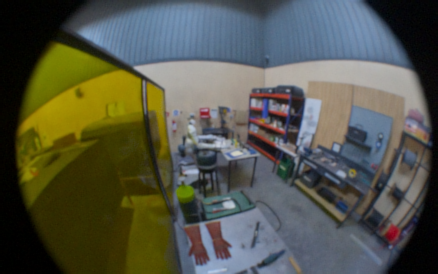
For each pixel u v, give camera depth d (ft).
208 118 13.128
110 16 3.623
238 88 12.796
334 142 6.185
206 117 12.040
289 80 9.812
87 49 0.435
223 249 2.158
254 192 7.669
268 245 2.233
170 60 9.466
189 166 7.857
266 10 8.067
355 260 1.672
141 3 4.458
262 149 12.805
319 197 5.859
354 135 4.264
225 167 10.574
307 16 4.577
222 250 2.133
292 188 7.770
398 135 1.922
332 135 6.665
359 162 4.278
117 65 1.266
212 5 7.304
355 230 3.242
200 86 11.500
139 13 5.242
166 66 9.530
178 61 9.685
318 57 6.063
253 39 10.656
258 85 13.334
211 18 8.267
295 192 7.353
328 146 7.057
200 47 9.694
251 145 15.364
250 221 2.994
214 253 2.104
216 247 2.198
